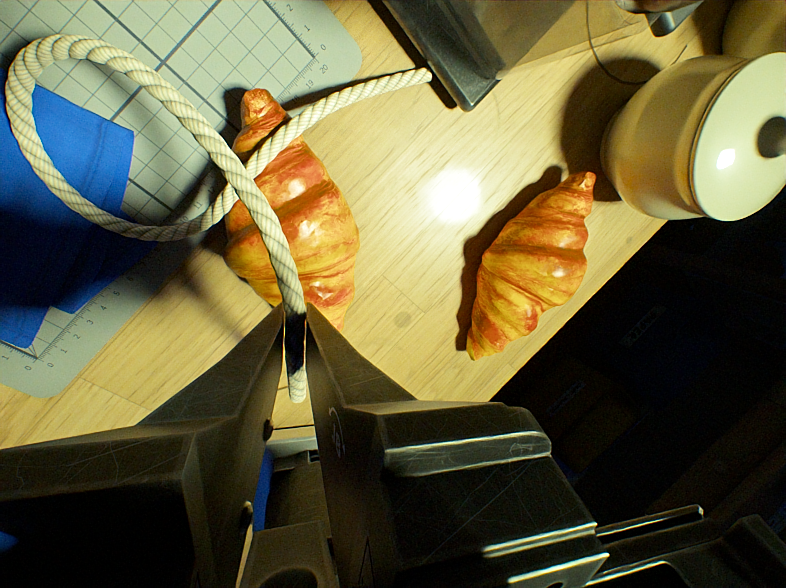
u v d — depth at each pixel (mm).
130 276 171
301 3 156
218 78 156
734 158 162
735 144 160
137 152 156
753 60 156
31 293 154
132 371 188
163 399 198
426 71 175
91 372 182
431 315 231
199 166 164
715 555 66
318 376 93
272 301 170
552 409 1424
